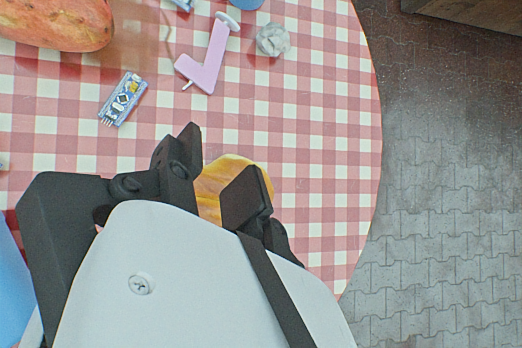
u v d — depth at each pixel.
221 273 0.081
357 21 0.387
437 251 1.754
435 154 1.774
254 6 0.329
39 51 0.280
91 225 0.082
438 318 1.739
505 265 1.915
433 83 1.788
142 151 0.304
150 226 0.077
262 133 0.343
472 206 1.849
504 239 1.920
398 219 1.677
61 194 0.082
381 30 1.687
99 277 0.061
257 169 0.174
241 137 0.335
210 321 0.067
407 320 1.673
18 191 0.271
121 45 0.300
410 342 1.674
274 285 0.092
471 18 1.804
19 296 0.235
